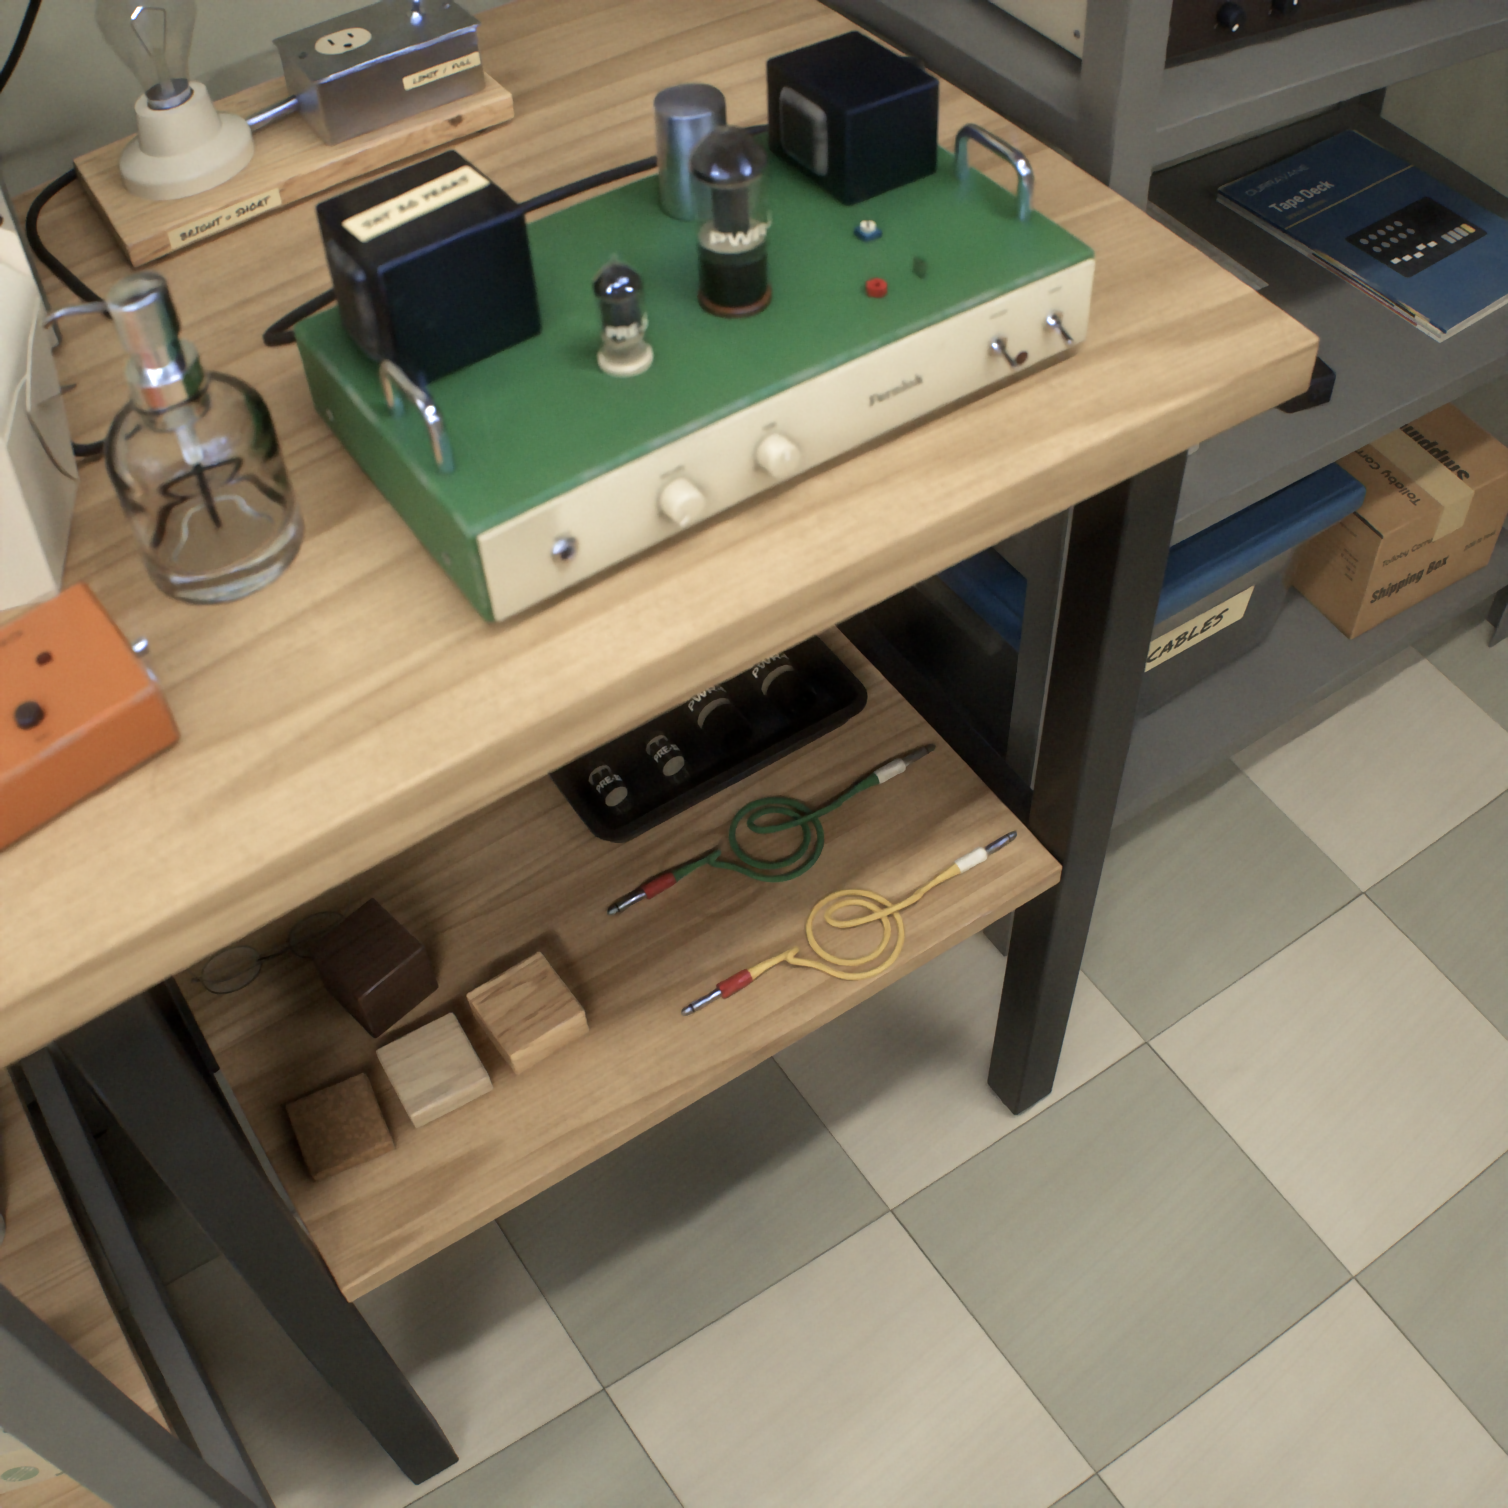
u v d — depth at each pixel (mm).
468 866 1251
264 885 675
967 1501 1377
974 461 788
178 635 739
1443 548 1697
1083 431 799
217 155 911
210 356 858
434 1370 1455
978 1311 1477
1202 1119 1577
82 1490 1193
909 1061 1623
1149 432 814
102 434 825
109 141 1003
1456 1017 1630
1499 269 1479
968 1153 1566
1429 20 1063
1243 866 1742
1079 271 780
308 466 801
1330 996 1649
